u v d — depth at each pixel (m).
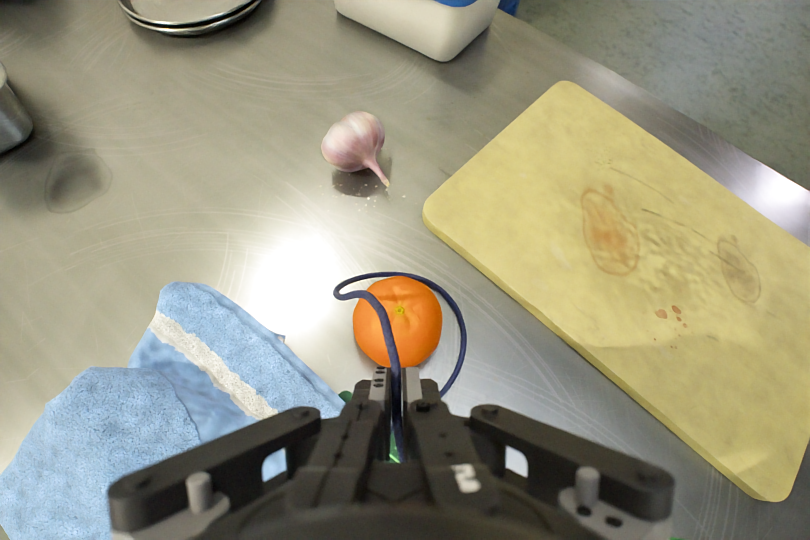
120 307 0.320
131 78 0.426
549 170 0.391
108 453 0.234
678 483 0.294
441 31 0.421
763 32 2.142
